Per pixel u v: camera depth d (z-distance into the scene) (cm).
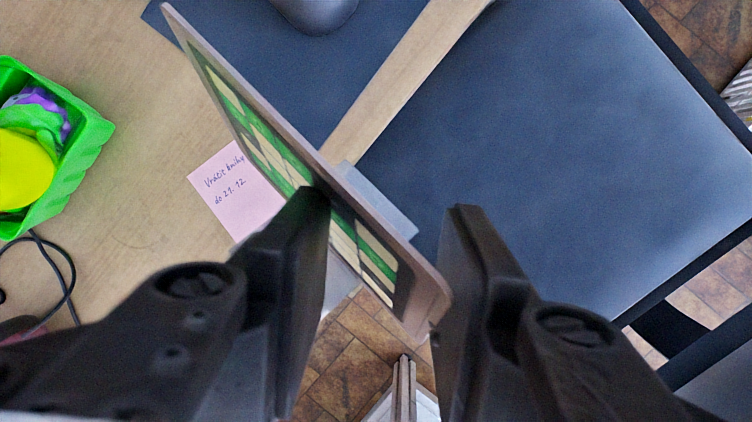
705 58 99.3
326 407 117.4
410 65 33.1
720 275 105.0
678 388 49.5
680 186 54.9
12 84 32.1
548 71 54.4
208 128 35.0
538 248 57.1
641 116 54.3
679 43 99.3
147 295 5.1
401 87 33.4
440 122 56.3
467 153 56.3
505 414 5.6
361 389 115.9
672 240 56.0
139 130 35.4
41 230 37.2
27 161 27.9
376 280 11.1
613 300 57.8
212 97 12.3
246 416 5.9
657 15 99.0
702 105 54.3
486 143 56.0
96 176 36.2
